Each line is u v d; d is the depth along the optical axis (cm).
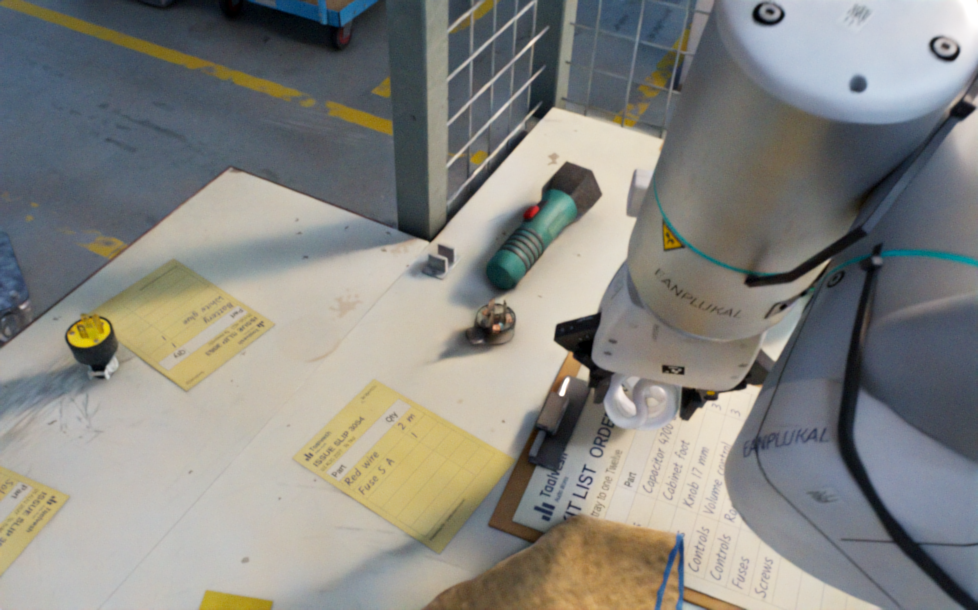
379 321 80.8
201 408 73.7
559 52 103.5
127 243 227.0
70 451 70.6
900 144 32.5
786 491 28.7
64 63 291.2
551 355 77.9
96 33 305.6
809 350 30.2
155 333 79.6
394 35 74.9
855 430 26.8
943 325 25.8
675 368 56.1
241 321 80.7
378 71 287.8
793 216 36.2
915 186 32.4
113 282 84.5
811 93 30.6
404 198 87.3
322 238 89.1
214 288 83.8
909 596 29.4
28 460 69.9
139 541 64.9
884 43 30.8
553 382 75.7
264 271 85.6
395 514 66.4
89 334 73.0
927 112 31.1
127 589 62.2
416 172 84.1
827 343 29.7
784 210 35.9
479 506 67.0
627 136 102.0
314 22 311.4
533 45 104.5
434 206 87.7
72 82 282.8
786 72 30.8
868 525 27.3
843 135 31.6
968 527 24.6
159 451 70.6
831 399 27.9
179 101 274.8
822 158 32.8
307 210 92.3
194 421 72.7
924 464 25.2
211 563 63.6
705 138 35.9
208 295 83.1
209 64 290.8
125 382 75.7
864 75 30.3
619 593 61.2
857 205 36.1
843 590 32.1
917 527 25.7
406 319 81.0
